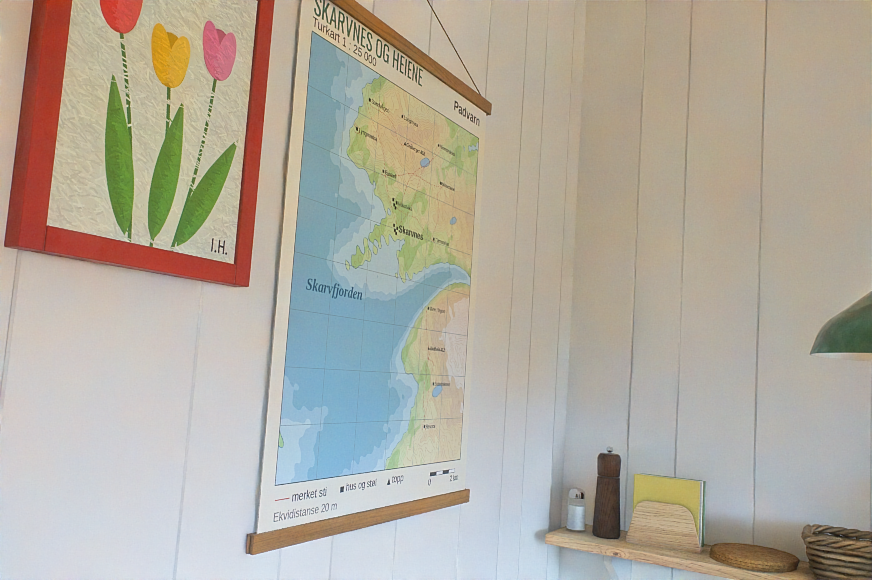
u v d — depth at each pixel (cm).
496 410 141.5
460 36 128.6
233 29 81.7
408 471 113.7
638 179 170.3
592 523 166.4
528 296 153.8
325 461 96.9
